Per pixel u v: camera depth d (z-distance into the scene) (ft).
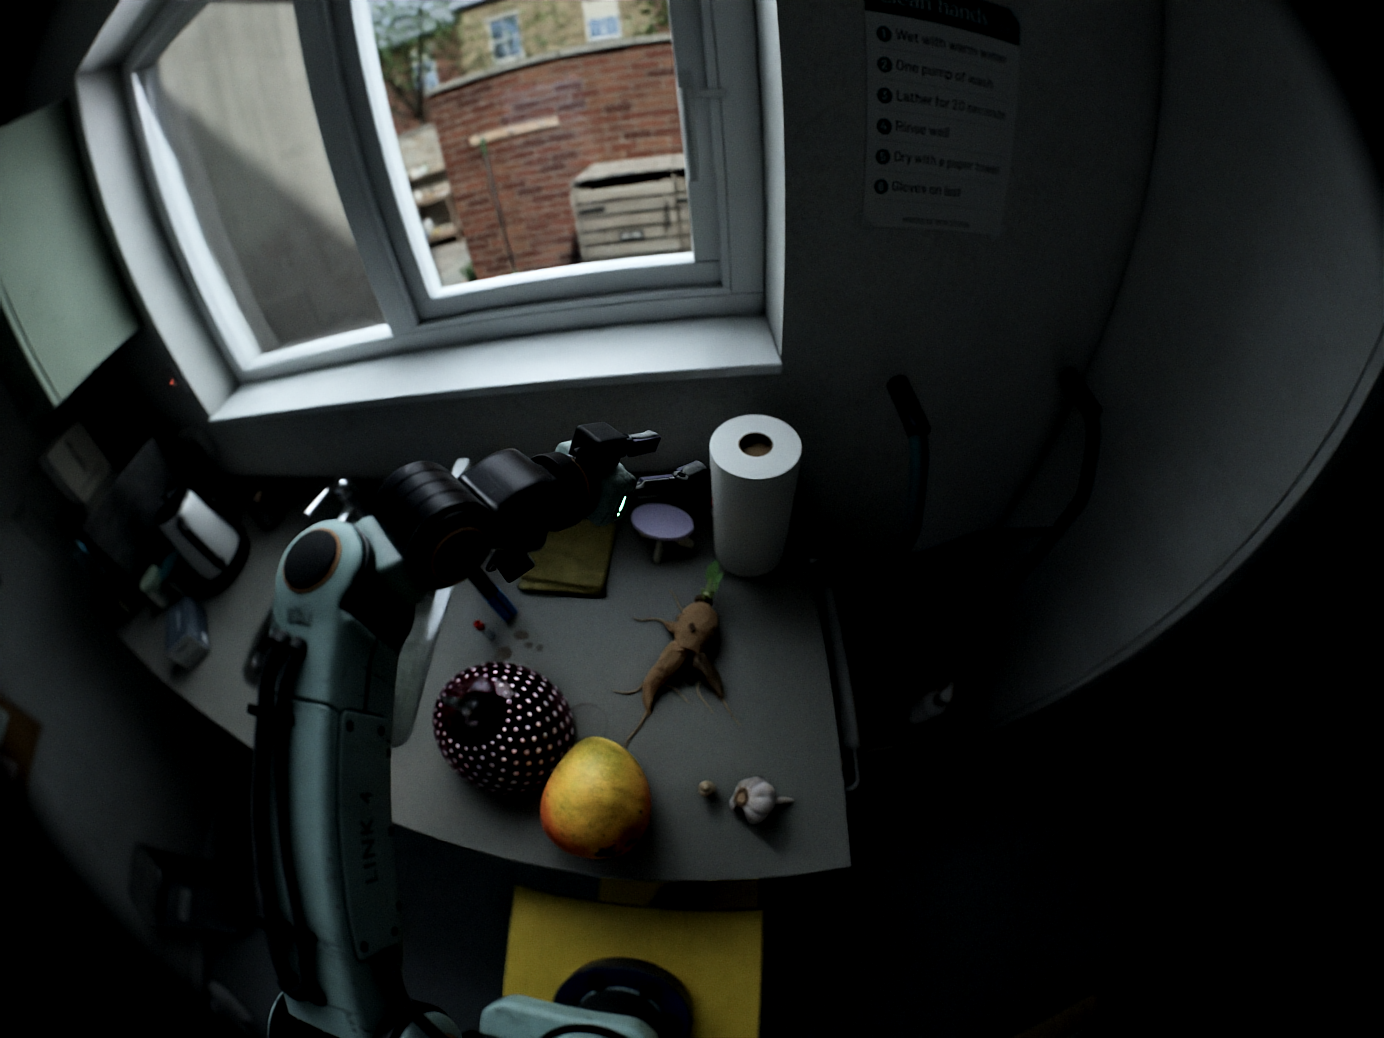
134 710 1.591
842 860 0.962
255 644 1.697
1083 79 0.887
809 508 2.593
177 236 1.676
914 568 3.154
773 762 1.334
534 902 1.060
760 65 1.408
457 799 1.233
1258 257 0.534
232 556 2.106
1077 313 1.606
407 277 2.142
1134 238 1.272
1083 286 1.505
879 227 1.484
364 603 0.440
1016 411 2.049
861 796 2.902
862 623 2.280
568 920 0.998
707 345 2.024
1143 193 1.111
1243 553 0.662
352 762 0.315
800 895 2.221
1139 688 2.543
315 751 0.282
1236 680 1.654
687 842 1.114
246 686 1.474
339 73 1.322
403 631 0.512
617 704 1.597
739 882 2.403
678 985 0.708
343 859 0.216
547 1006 0.463
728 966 0.795
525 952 0.840
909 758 3.081
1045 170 1.200
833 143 1.294
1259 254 0.525
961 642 3.180
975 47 0.949
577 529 2.288
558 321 2.281
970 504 2.604
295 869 0.176
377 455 2.407
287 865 0.169
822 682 1.567
